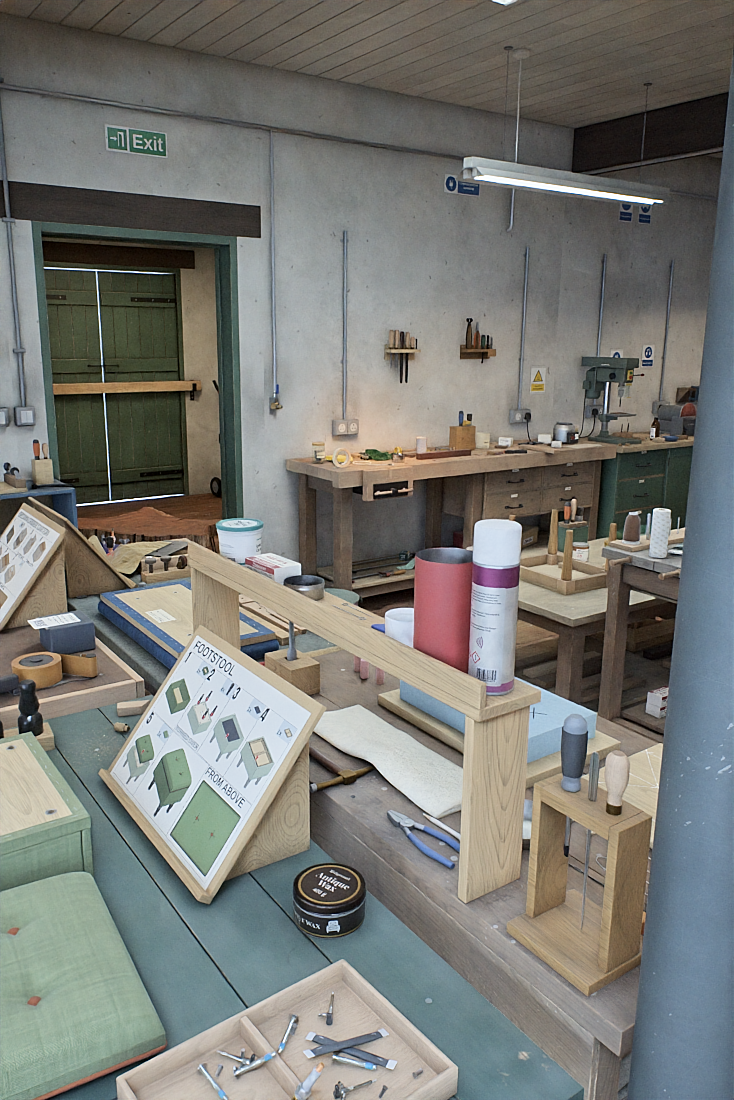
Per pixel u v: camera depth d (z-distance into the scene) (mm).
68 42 4064
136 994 1012
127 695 2026
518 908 1210
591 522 6112
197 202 4568
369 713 1786
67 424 7975
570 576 3406
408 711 1785
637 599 3372
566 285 6222
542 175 4538
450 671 1177
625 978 1080
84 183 4230
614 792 1046
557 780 1135
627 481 6168
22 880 1260
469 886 1214
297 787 1372
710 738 750
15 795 1356
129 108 4246
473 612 1176
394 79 4845
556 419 6443
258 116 4662
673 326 6994
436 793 1475
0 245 4074
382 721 1750
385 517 5711
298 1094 901
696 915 789
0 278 4103
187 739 1503
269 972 1140
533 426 6321
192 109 4454
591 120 5726
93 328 7933
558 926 1150
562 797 1094
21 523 2638
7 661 2144
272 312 4944
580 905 1193
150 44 4273
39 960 1054
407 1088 950
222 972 1140
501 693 1183
